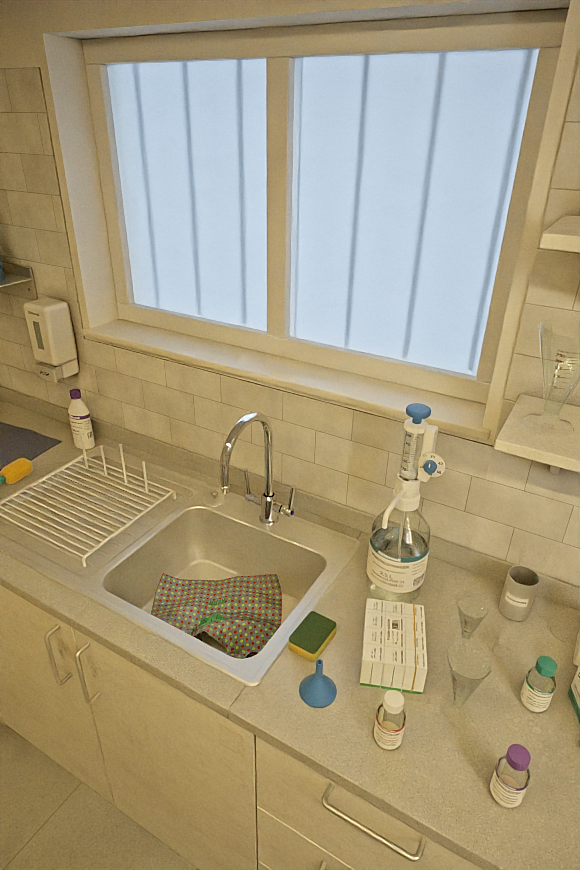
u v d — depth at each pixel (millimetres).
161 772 1368
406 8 993
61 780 1818
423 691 1082
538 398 1120
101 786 1632
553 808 901
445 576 1359
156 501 1552
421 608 1171
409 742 993
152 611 1476
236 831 1289
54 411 2003
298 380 1424
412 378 1389
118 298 1795
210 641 1399
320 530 1499
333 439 1431
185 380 1614
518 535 1276
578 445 958
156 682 1185
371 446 1380
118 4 1245
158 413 1733
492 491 1263
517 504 1245
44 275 1738
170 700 1187
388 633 1111
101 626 1206
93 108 1541
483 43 1037
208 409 1615
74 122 1516
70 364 1797
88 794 1782
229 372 1505
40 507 1571
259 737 1024
